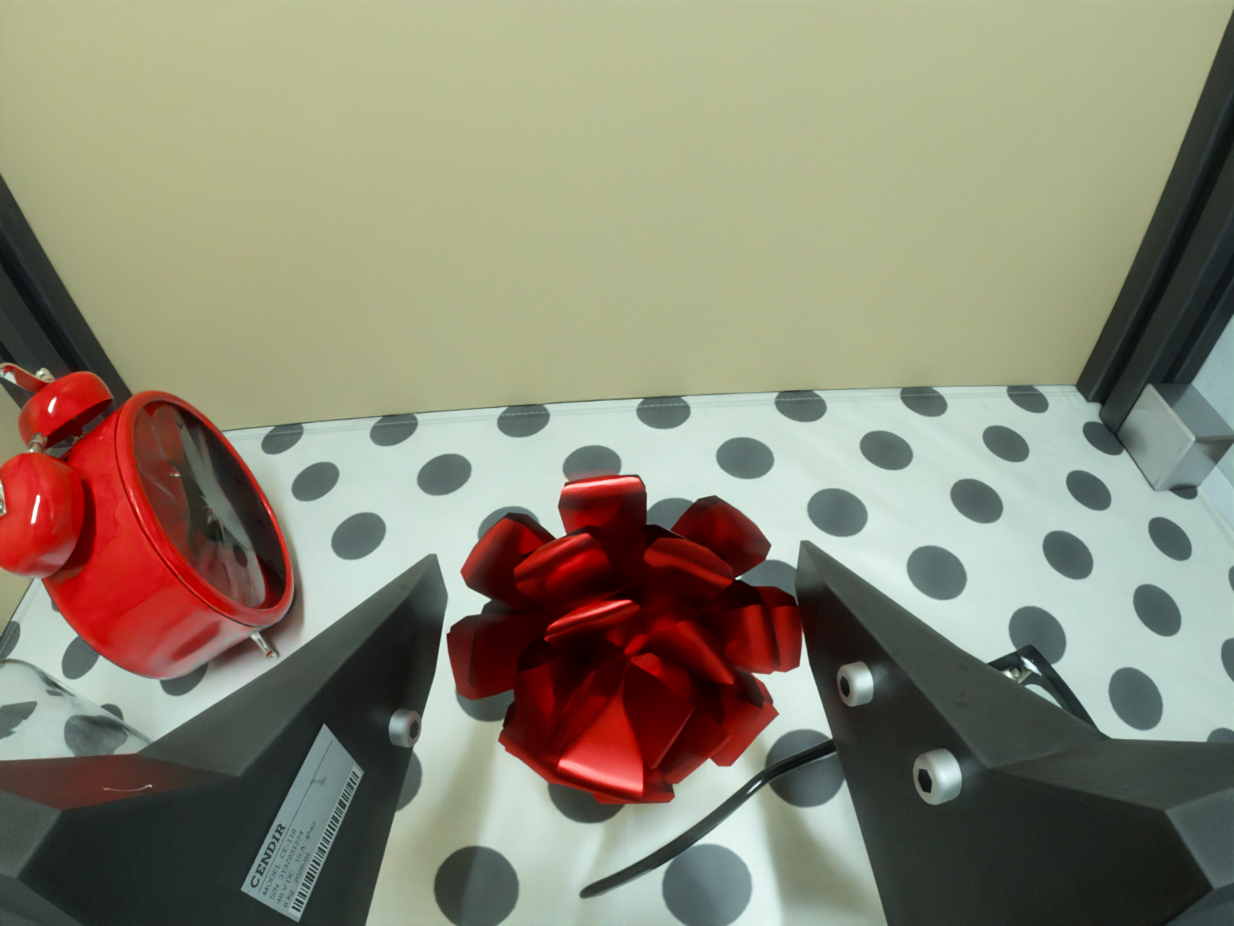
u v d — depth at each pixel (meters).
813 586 0.093
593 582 0.096
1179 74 0.150
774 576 0.207
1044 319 0.241
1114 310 0.231
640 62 0.170
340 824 0.067
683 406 0.272
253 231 0.205
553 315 0.244
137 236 0.199
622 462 0.250
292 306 0.233
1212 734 0.139
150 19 0.139
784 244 0.220
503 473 0.250
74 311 0.217
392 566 0.219
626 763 0.090
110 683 0.181
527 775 0.163
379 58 0.163
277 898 0.052
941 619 0.188
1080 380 0.264
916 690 0.061
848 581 0.086
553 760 0.098
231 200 0.194
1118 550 0.197
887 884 0.066
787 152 0.193
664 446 0.255
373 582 0.214
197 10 0.141
